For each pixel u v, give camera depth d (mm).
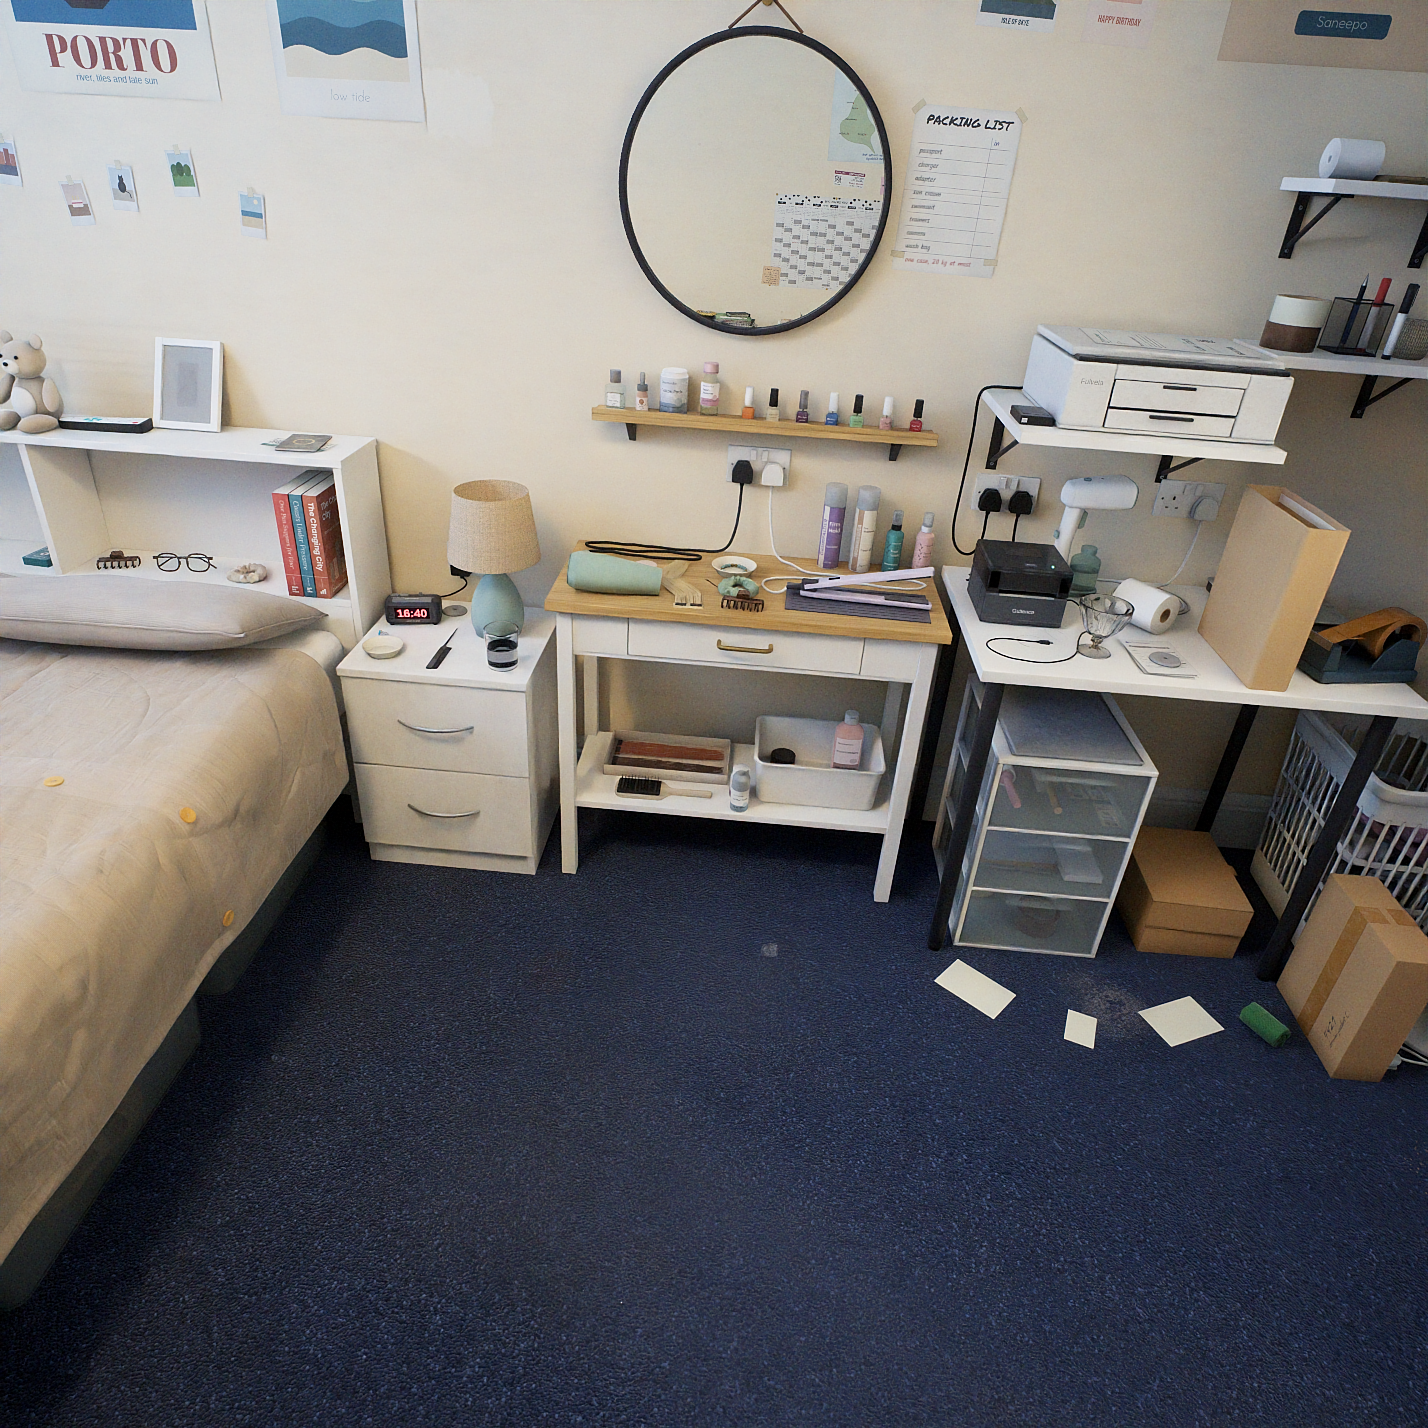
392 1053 1884
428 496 2323
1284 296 1881
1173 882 2247
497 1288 1508
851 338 2080
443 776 2222
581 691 2562
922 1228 1636
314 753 1948
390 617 2272
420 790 2247
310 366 2189
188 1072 1817
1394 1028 1889
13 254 2112
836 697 2518
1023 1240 1628
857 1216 1648
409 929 2182
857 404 2098
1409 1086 1962
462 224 2021
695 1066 1901
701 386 2103
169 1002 1519
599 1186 1668
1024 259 1981
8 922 1281
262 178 2003
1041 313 2029
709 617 1992
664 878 2389
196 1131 1711
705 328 2090
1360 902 1948
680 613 1992
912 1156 1755
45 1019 1248
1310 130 1836
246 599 1969
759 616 1998
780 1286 1537
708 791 2329
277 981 2025
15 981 1224
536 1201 1637
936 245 1978
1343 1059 1939
